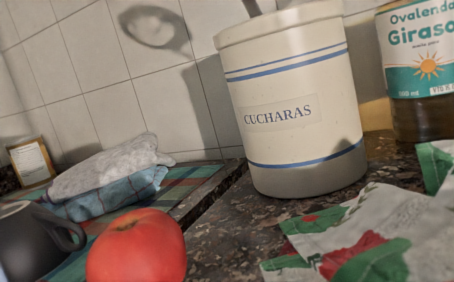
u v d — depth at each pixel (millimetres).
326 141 270
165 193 450
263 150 290
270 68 260
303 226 227
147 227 187
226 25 464
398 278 102
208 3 467
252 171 321
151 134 535
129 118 623
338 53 267
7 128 760
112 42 581
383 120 402
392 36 288
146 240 179
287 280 162
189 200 406
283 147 277
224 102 507
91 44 609
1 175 722
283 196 293
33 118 789
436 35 265
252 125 289
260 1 429
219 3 459
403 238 128
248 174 383
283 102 265
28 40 700
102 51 601
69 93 688
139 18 535
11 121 769
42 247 311
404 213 166
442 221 136
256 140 292
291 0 410
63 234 338
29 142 670
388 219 170
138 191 433
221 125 524
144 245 176
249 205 303
